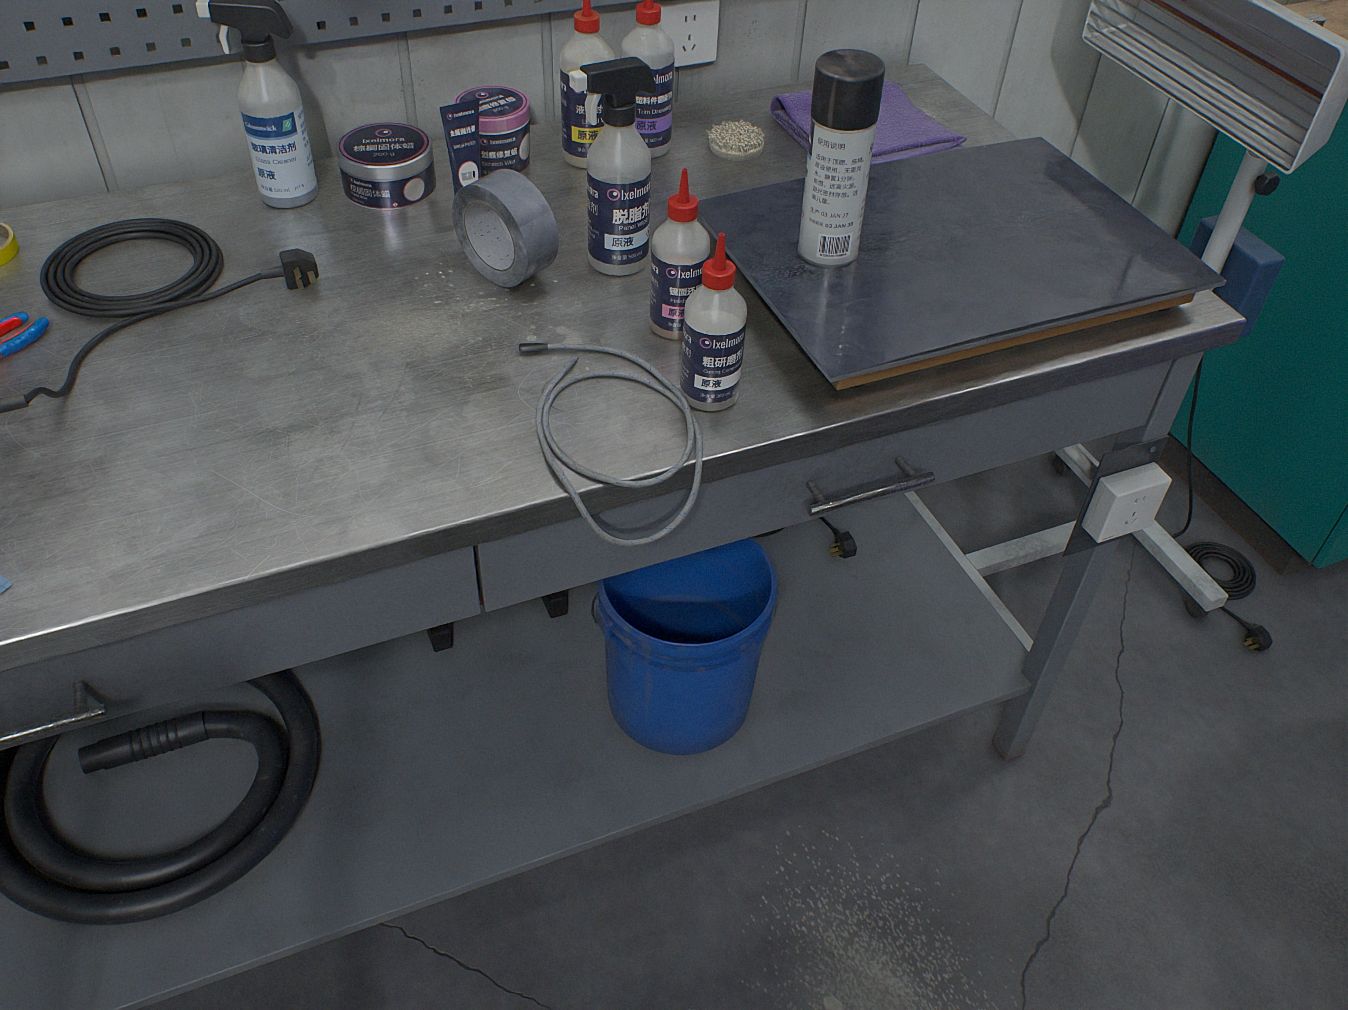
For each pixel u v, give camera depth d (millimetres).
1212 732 2009
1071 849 1841
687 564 1737
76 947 1474
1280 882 1813
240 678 1112
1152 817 1887
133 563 1007
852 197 1224
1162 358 1310
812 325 1211
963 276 1277
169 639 1043
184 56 1337
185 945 1480
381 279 1321
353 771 1667
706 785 1671
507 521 1076
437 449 1123
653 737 1681
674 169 1520
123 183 1454
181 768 1661
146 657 1047
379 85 1497
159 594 983
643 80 1214
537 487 1091
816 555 1998
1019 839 1850
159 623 993
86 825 1593
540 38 1538
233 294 1290
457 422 1152
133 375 1186
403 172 1397
